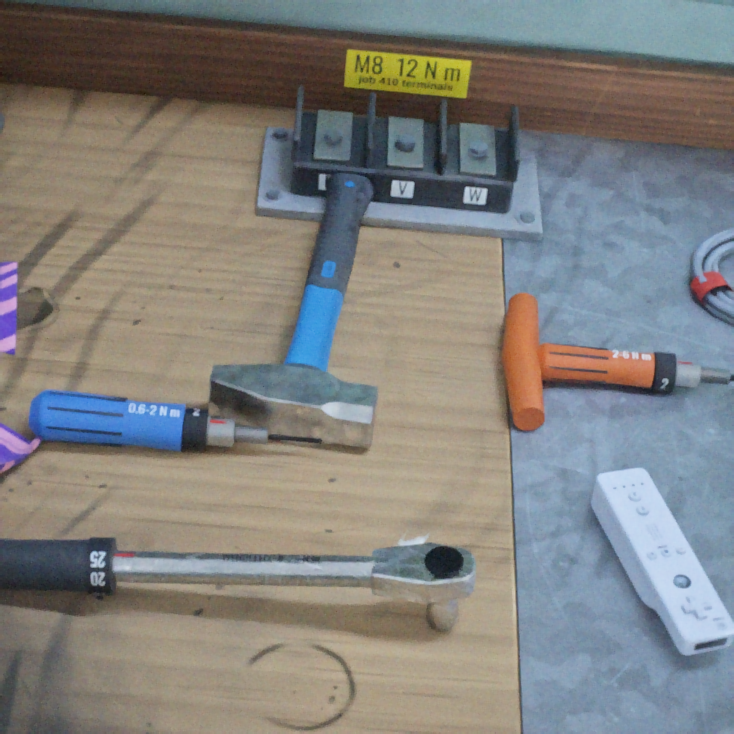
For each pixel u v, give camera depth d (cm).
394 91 158.1
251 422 128.7
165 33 155.0
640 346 140.4
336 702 112.8
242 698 112.4
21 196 147.1
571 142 159.8
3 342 133.8
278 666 114.5
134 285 140.2
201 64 156.8
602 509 124.9
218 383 127.6
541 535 124.8
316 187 148.1
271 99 158.9
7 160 150.5
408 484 127.3
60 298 138.3
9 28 154.9
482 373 136.5
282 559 115.0
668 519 123.0
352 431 127.6
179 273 141.8
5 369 132.0
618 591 121.7
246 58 156.4
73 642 114.3
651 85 157.1
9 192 147.3
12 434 126.9
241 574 114.8
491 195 148.2
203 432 125.8
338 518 124.3
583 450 131.4
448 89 157.8
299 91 150.4
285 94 158.5
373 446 129.7
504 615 119.3
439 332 139.4
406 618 118.3
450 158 149.2
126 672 113.0
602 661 117.2
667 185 156.4
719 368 136.5
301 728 111.1
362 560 115.0
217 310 139.0
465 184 147.6
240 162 153.1
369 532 123.6
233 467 126.9
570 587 121.6
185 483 125.4
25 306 137.3
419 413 132.6
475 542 123.8
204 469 126.5
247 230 146.5
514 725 112.8
